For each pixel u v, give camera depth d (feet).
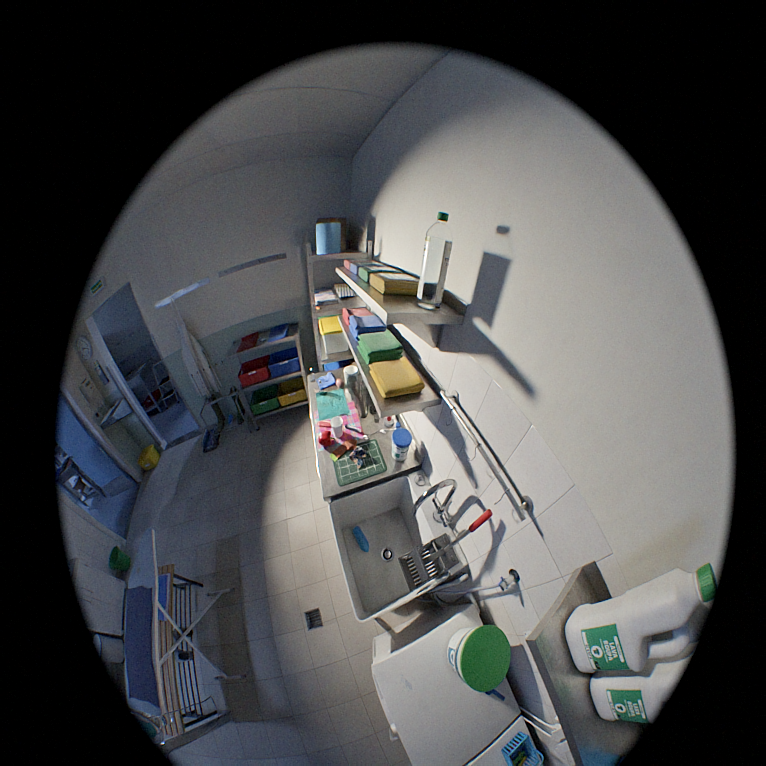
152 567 1.614
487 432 2.010
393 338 3.106
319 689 3.154
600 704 0.375
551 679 0.628
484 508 2.288
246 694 2.528
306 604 4.345
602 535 0.902
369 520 4.104
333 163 3.032
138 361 5.293
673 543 0.369
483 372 1.861
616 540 0.787
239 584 4.157
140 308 2.344
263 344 5.374
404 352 3.339
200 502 5.156
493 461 2.005
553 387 1.174
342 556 2.894
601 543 0.908
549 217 0.693
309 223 4.175
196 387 5.434
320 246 3.284
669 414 0.400
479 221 1.226
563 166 0.391
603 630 0.512
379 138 1.801
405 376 2.659
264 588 4.307
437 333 2.341
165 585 2.398
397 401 2.515
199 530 4.616
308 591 4.552
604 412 0.824
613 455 0.800
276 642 3.587
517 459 1.678
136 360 5.179
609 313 0.619
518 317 1.289
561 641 0.758
